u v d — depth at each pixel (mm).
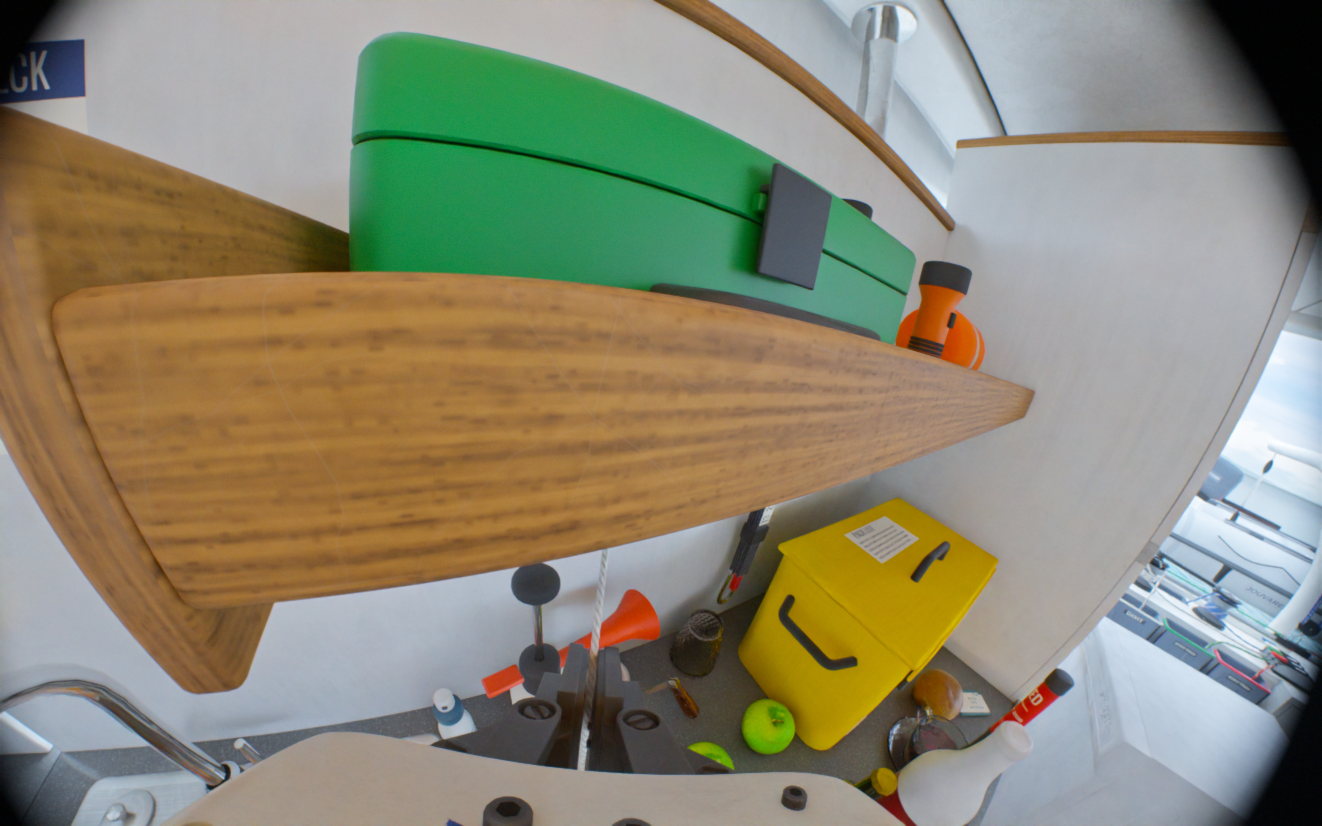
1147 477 286
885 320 204
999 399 233
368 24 129
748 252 134
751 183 121
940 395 136
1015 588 460
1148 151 215
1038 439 433
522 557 62
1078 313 356
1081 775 391
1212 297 193
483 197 86
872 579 406
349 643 303
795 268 137
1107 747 358
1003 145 392
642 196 106
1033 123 449
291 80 124
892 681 318
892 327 213
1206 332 206
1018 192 395
